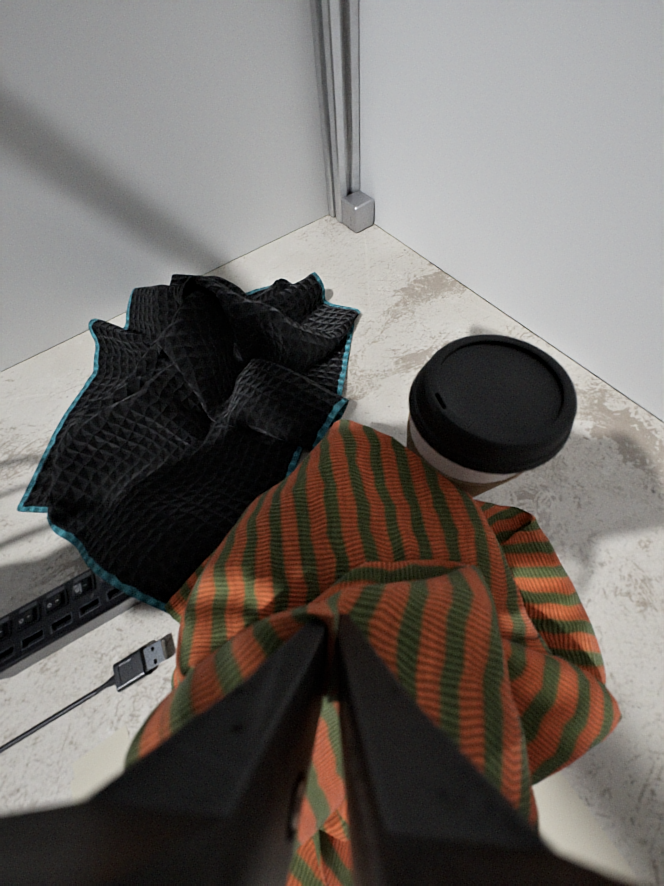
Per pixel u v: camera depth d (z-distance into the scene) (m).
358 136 0.304
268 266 0.343
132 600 0.186
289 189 0.332
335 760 0.105
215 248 0.336
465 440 0.109
